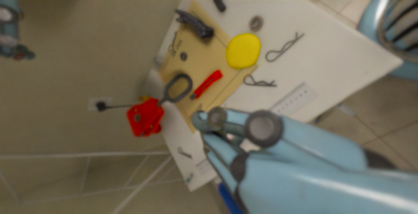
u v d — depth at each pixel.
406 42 0.463
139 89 0.701
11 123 0.493
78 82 0.507
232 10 0.350
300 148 0.068
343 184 0.054
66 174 0.963
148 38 0.519
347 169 0.058
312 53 0.257
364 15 0.624
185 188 1.413
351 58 0.226
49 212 0.865
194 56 0.444
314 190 0.058
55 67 0.432
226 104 0.384
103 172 1.134
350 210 0.051
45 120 0.555
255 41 0.307
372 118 0.784
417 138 0.695
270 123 0.082
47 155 0.526
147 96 0.634
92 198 1.006
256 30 0.312
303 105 0.271
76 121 0.644
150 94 0.639
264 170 0.072
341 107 0.476
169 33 0.515
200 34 0.377
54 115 0.559
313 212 0.057
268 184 0.069
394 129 0.738
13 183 0.744
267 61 0.307
